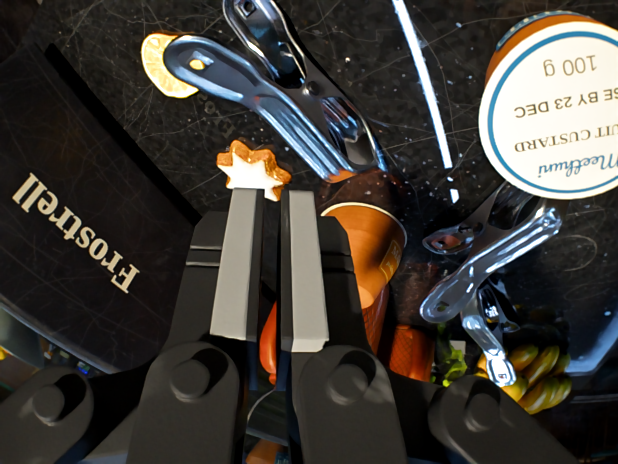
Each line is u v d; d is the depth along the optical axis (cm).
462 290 19.6
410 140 18.7
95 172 23.4
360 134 19.0
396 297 33.7
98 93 23.4
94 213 23.3
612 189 15.1
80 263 22.1
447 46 13.6
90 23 17.9
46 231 19.9
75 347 21.1
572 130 8.9
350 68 16.3
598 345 28.6
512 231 15.6
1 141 17.0
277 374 5.5
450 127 17.0
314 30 15.2
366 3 13.3
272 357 24.6
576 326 27.2
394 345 36.6
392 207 23.6
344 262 6.2
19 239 18.2
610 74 6.8
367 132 18.3
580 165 9.7
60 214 20.9
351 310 5.4
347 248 6.4
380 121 18.4
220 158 24.6
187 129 23.9
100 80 22.1
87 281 22.4
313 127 14.9
